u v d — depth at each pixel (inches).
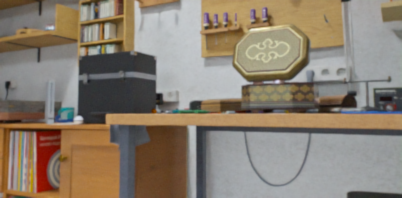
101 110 68.09
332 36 61.56
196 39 75.66
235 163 69.85
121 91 66.28
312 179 62.90
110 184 61.87
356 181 59.60
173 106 77.38
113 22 86.43
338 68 60.48
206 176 72.65
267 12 65.93
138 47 82.87
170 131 68.90
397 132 53.76
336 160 61.23
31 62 100.34
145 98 68.32
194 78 75.32
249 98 43.91
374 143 58.66
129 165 49.72
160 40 80.05
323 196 61.89
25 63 101.52
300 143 64.21
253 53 43.09
